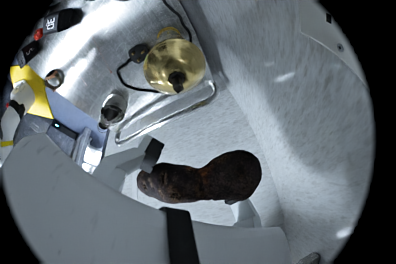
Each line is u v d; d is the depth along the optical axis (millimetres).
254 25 89
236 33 148
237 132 365
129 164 55
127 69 258
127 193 449
